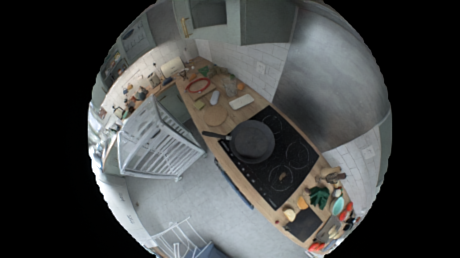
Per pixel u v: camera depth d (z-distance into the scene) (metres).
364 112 0.165
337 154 0.401
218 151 0.573
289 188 0.450
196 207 1.053
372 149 0.137
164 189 1.133
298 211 0.375
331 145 0.428
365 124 0.174
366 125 0.169
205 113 0.693
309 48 0.252
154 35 0.529
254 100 0.759
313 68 0.306
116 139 0.623
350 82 0.181
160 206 0.961
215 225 0.926
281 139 0.596
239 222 0.962
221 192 1.187
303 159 0.525
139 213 0.714
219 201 1.122
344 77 0.196
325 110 0.375
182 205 1.043
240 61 0.702
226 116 0.675
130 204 0.697
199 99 0.784
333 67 0.217
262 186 0.469
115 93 0.552
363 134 0.196
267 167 0.518
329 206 0.338
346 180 0.353
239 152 0.560
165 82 0.939
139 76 0.780
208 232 0.851
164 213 0.908
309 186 0.443
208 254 0.454
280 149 0.565
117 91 0.576
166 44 0.796
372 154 0.136
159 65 0.978
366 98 0.132
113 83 0.379
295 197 0.423
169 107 1.229
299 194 0.429
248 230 0.889
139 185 1.066
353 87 0.178
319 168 0.489
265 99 0.765
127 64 0.406
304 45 0.260
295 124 0.647
